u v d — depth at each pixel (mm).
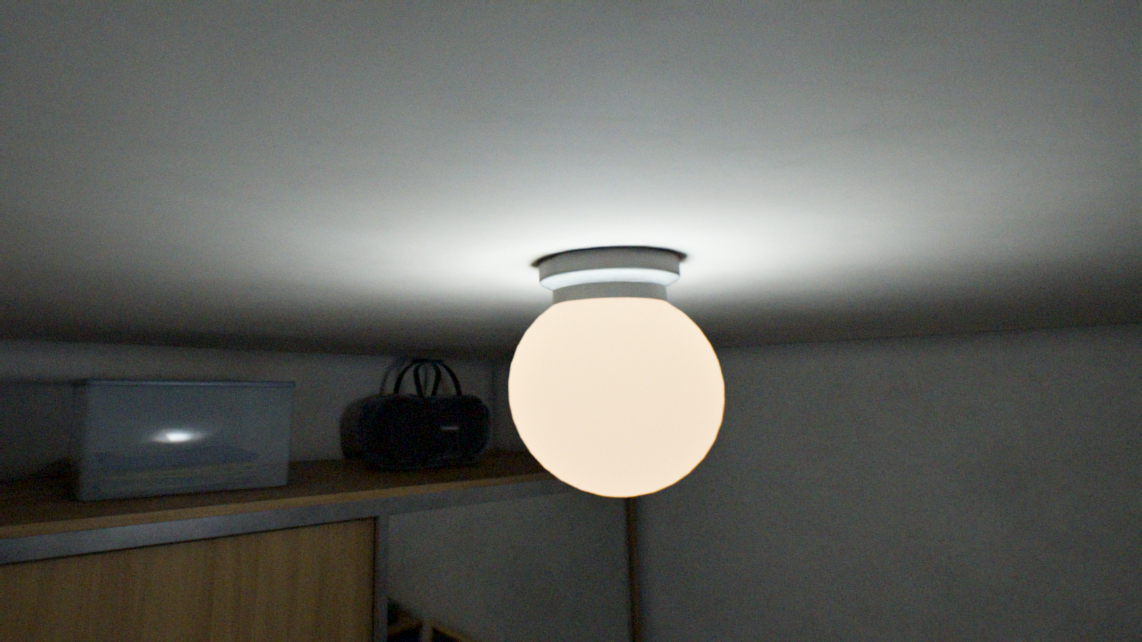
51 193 387
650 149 315
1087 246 520
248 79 245
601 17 204
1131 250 535
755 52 225
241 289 745
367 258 570
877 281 682
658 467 491
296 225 459
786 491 1490
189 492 1256
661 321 506
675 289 736
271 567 1198
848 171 345
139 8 200
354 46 222
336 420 1947
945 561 1244
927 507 1275
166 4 198
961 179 358
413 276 658
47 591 985
